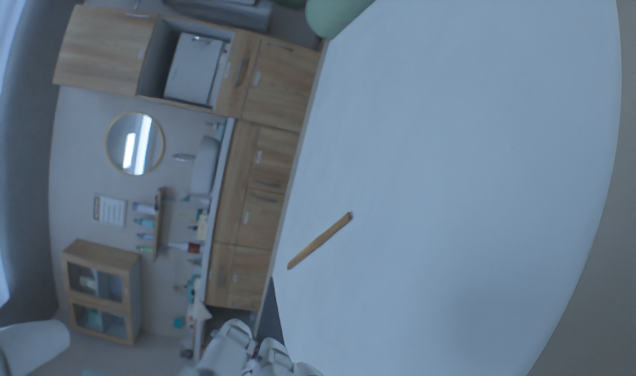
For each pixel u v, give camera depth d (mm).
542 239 99
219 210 1563
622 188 66
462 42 169
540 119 109
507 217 120
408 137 220
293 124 1559
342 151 354
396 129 240
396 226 212
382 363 183
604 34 71
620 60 66
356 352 220
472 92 157
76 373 1306
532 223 105
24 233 1335
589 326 66
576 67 89
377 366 187
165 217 2000
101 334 1719
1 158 1015
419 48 223
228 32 1395
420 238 182
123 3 1551
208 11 1624
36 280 1475
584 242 79
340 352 246
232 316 2162
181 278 2131
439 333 142
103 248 1837
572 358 67
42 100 1353
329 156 399
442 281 153
